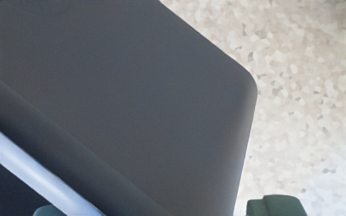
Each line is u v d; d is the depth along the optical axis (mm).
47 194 123
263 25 367
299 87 363
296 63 362
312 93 361
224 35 377
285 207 137
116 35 208
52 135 135
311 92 361
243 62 374
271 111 370
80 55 188
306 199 368
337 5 351
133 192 137
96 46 196
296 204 140
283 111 368
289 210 136
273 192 375
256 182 378
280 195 144
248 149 378
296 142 367
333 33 353
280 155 371
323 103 359
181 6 385
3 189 261
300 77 362
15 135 131
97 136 166
